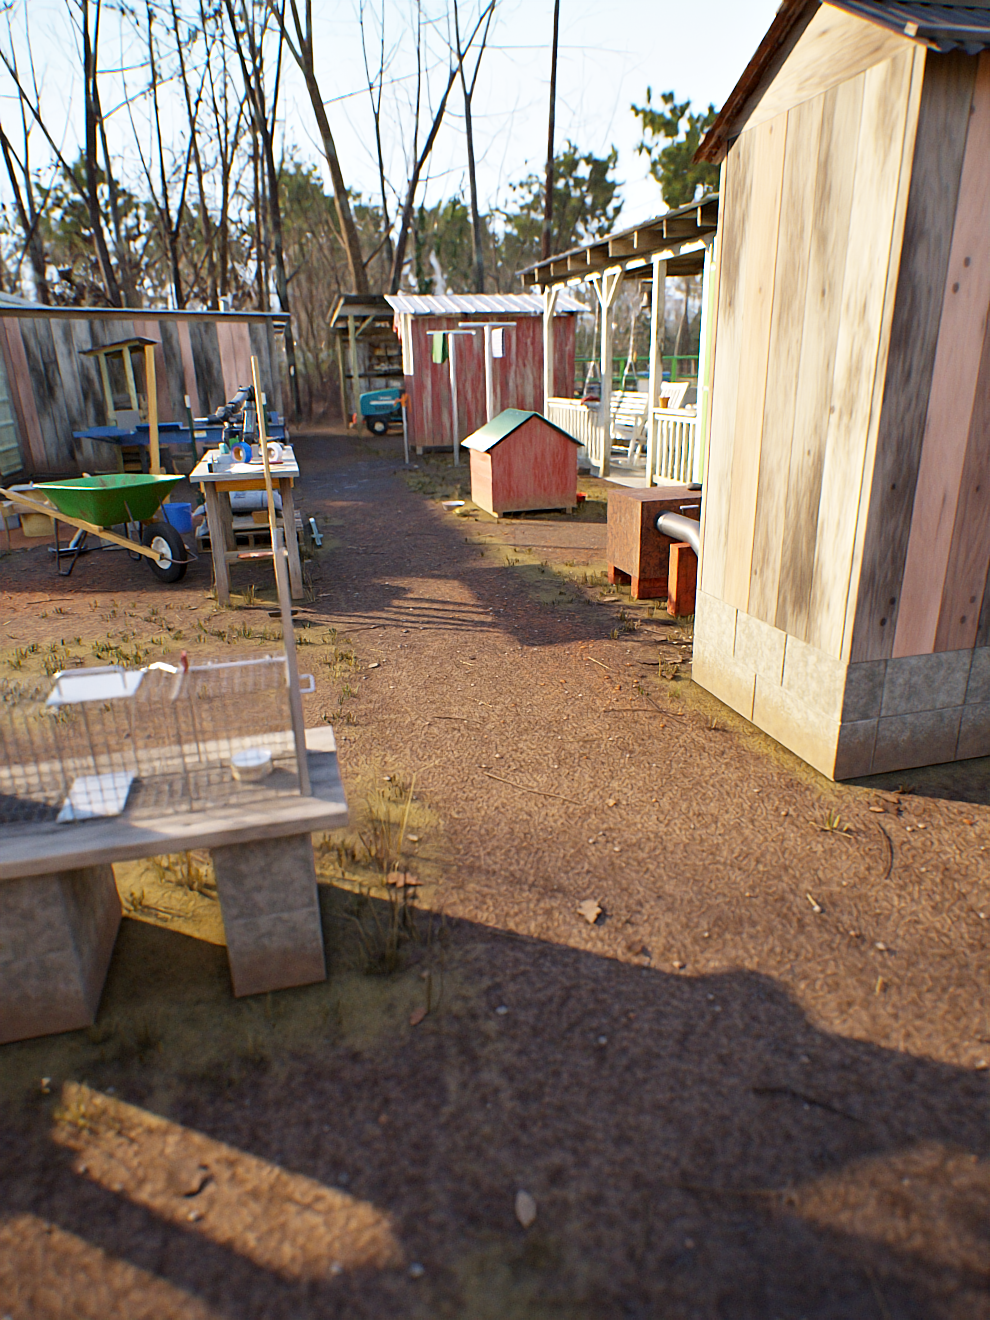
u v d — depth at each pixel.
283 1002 1.766
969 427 2.326
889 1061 1.575
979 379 2.282
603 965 1.850
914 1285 1.197
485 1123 1.469
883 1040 1.624
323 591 5.054
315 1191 1.357
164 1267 1.247
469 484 9.494
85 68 19.557
